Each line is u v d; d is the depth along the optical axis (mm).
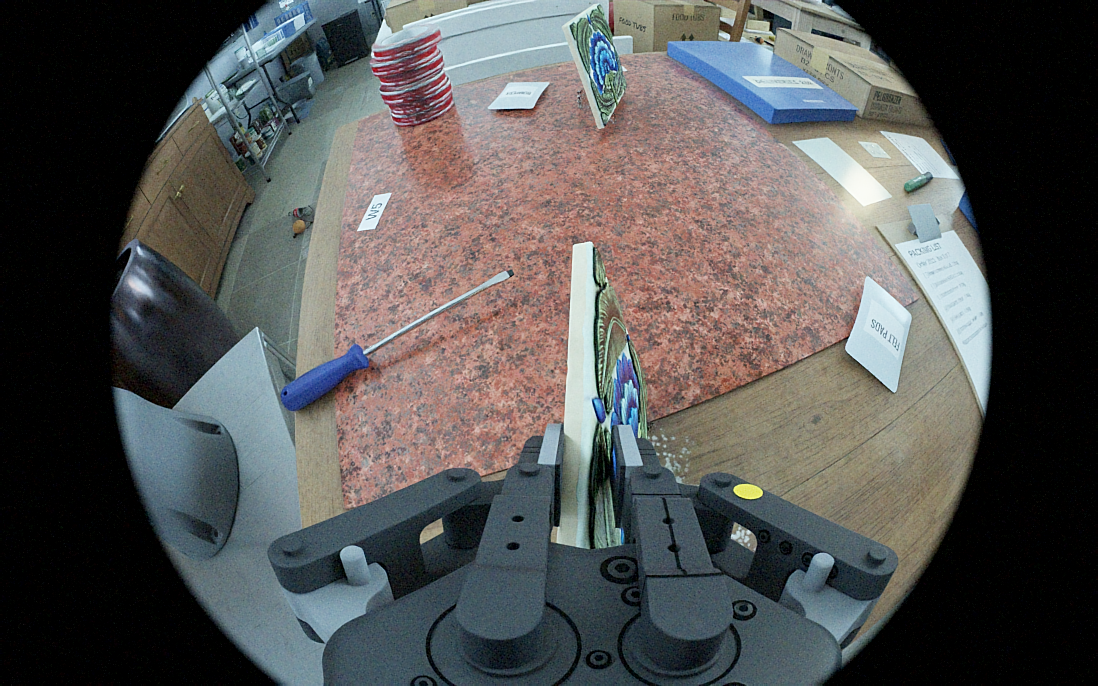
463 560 93
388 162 512
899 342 283
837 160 450
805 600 54
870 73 497
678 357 314
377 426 306
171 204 1148
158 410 333
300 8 2372
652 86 569
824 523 68
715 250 368
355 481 283
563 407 302
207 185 1454
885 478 237
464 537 95
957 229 372
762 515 76
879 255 350
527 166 464
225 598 319
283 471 418
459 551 95
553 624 51
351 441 301
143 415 290
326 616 52
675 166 443
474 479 98
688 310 336
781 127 496
